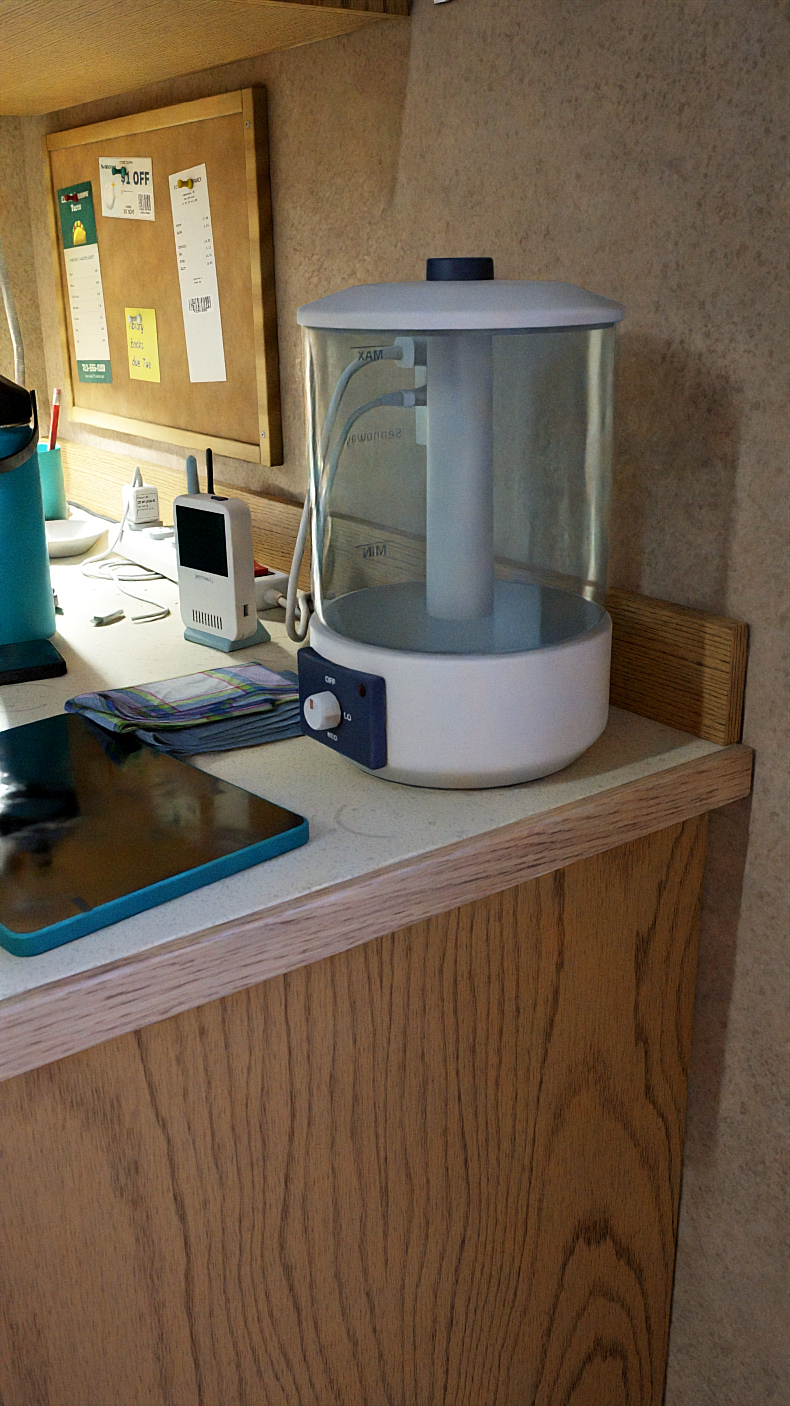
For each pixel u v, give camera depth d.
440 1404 0.842
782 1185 0.862
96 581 1.235
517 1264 0.850
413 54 0.923
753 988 0.846
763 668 0.781
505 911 0.747
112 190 1.344
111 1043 0.606
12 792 0.720
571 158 0.820
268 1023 0.661
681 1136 0.928
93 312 1.449
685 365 0.780
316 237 1.075
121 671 0.965
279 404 1.178
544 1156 0.835
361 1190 0.738
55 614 1.123
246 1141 0.674
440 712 0.706
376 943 0.692
